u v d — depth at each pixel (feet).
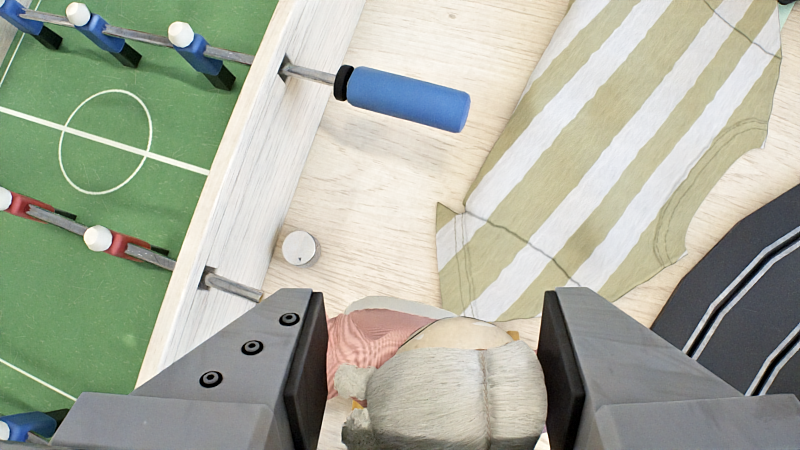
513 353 0.284
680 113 1.277
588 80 1.302
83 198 1.344
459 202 1.326
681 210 1.250
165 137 1.346
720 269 1.194
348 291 1.317
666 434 0.214
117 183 1.339
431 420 0.263
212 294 1.091
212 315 1.116
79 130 1.386
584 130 1.276
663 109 1.282
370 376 0.332
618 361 0.272
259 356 0.289
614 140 1.270
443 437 0.260
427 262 1.308
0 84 1.457
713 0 1.331
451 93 1.030
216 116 1.339
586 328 0.298
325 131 1.402
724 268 1.193
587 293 0.327
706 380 0.253
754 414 0.217
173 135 1.344
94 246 1.015
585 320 0.304
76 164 1.367
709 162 1.263
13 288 1.322
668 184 1.264
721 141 1.268
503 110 1.357
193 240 0.997
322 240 1.348
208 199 1.009
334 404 1.269
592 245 1.237
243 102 1.039
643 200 1.264
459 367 0.268
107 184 1.342
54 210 1.224
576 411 0.266
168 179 1.322
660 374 0.261
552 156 1.265
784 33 1.307
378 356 0.349
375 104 1.060
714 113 1.275
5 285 1.327
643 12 1.342
